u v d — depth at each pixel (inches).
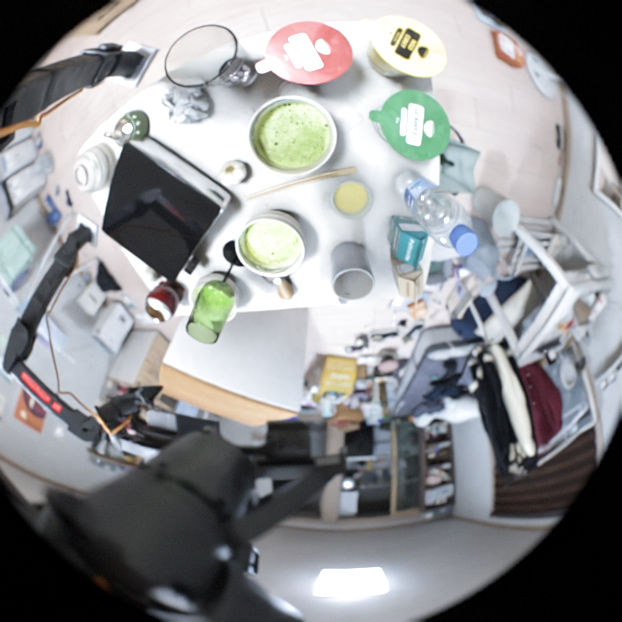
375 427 167.17
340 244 17.06
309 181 13.83
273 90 9.35
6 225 23.01
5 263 19.97
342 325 69.60
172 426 5.22
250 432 147.30
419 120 6.85
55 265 12.45
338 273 14.88
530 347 25.27
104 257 57.83
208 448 3.61
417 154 8.19
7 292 22.79
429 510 67.60
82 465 40.95
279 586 21.30
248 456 4.57
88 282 67.67
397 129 7.51
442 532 42.61
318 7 11.31
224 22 13.78
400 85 7.82
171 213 13.34
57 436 35.92
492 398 27.95
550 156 16.49
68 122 21.58
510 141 20.97
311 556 45.59
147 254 16.16
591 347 14.23
